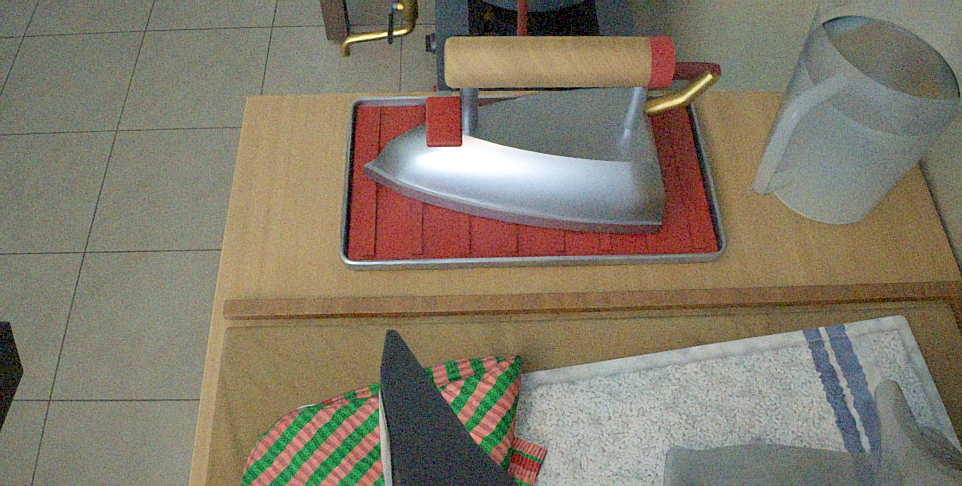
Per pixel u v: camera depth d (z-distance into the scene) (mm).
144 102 1653
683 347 505
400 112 605
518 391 464
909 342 508
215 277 1440
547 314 527
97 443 1267
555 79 470
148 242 1473
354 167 576
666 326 512
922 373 497
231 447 459
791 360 499
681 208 569
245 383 480
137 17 1788
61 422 1282
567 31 1410
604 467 458
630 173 518
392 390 105
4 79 1677
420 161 532
